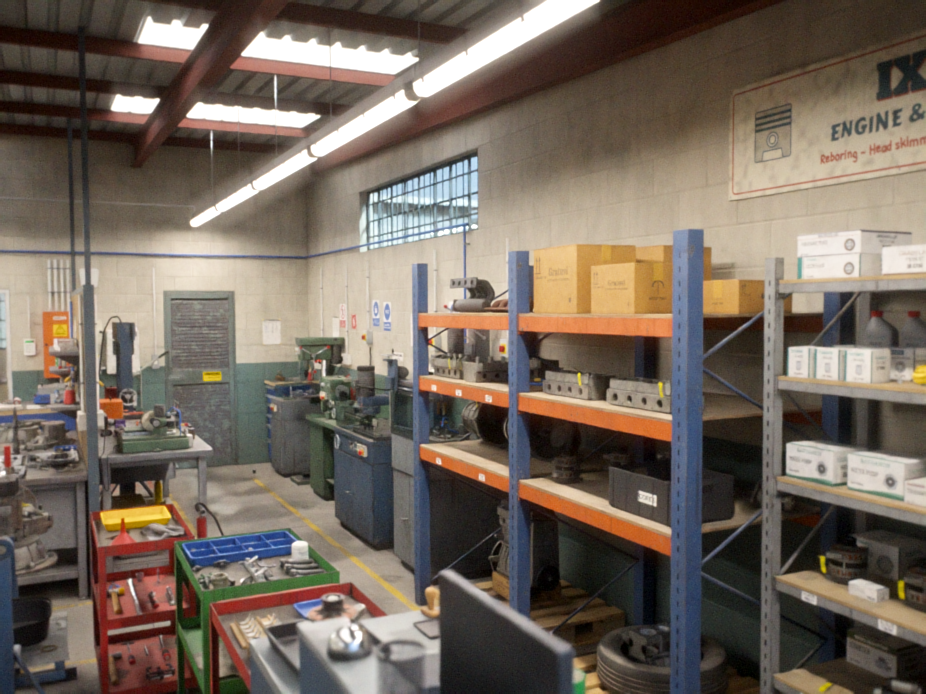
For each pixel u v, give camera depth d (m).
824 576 3.041
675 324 3.025
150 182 9.449
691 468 3.005
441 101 6.576
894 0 3.152
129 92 6.795
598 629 4.681
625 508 3.425
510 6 2.965
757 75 3.762
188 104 5.899
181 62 5.738
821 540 3.407
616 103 4.687
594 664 4.011
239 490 8.591
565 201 5.171
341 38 5.479
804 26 3.524
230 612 2.858
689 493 3.006
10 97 7.493
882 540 3.068
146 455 5.478
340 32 5.345
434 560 5.576
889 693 2.785
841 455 2.861
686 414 2.987
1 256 8.844
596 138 4.866
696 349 2.993
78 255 9.160
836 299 3.311
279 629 2.122
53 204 9.034
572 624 4.552
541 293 3.940
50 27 5.419
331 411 8.318
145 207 9.437
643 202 4.500
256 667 2.063
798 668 3.326
